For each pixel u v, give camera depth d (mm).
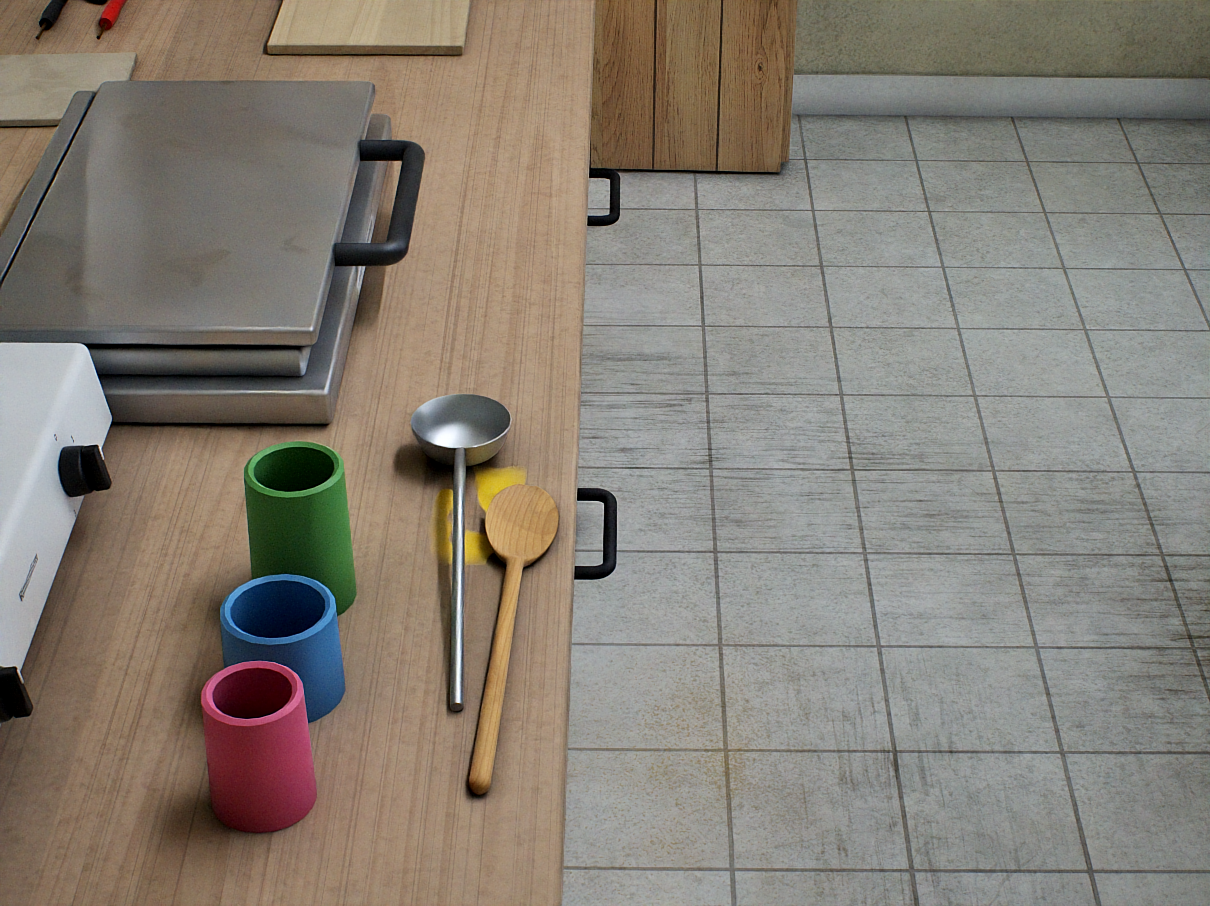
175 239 1648
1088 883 2409
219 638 1357
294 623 1324
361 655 1343
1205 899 2387
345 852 1199
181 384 1550
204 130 1809
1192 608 2826
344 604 1377
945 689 2689
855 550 2932
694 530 2970
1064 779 2552
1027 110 4079
